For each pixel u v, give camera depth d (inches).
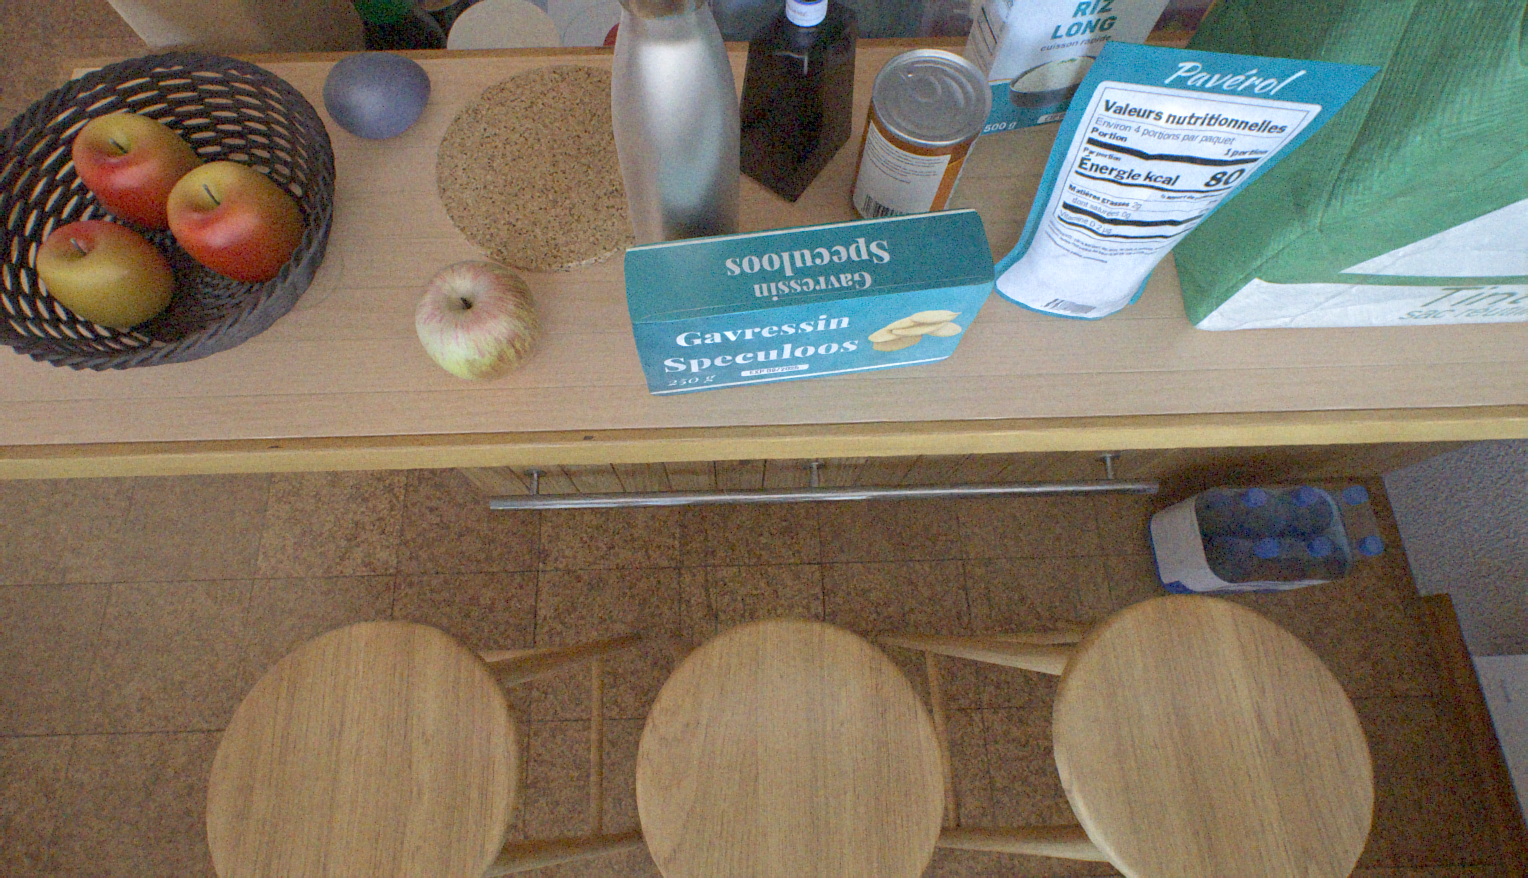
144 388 20.99
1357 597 62.06
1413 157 14.47
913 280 17.07
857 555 63.37
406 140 23.65
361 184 23.13
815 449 21.29
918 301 17.43
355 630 32.35
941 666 60.48
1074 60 21.22
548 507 56.33
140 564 63.40
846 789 30.38
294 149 22.28
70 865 56.23
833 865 29.49
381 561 63.38
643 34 13.56
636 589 62.55
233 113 24.01
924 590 62.40
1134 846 29.60
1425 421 20.55
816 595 62.32
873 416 20.63
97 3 83.27
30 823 57.14
